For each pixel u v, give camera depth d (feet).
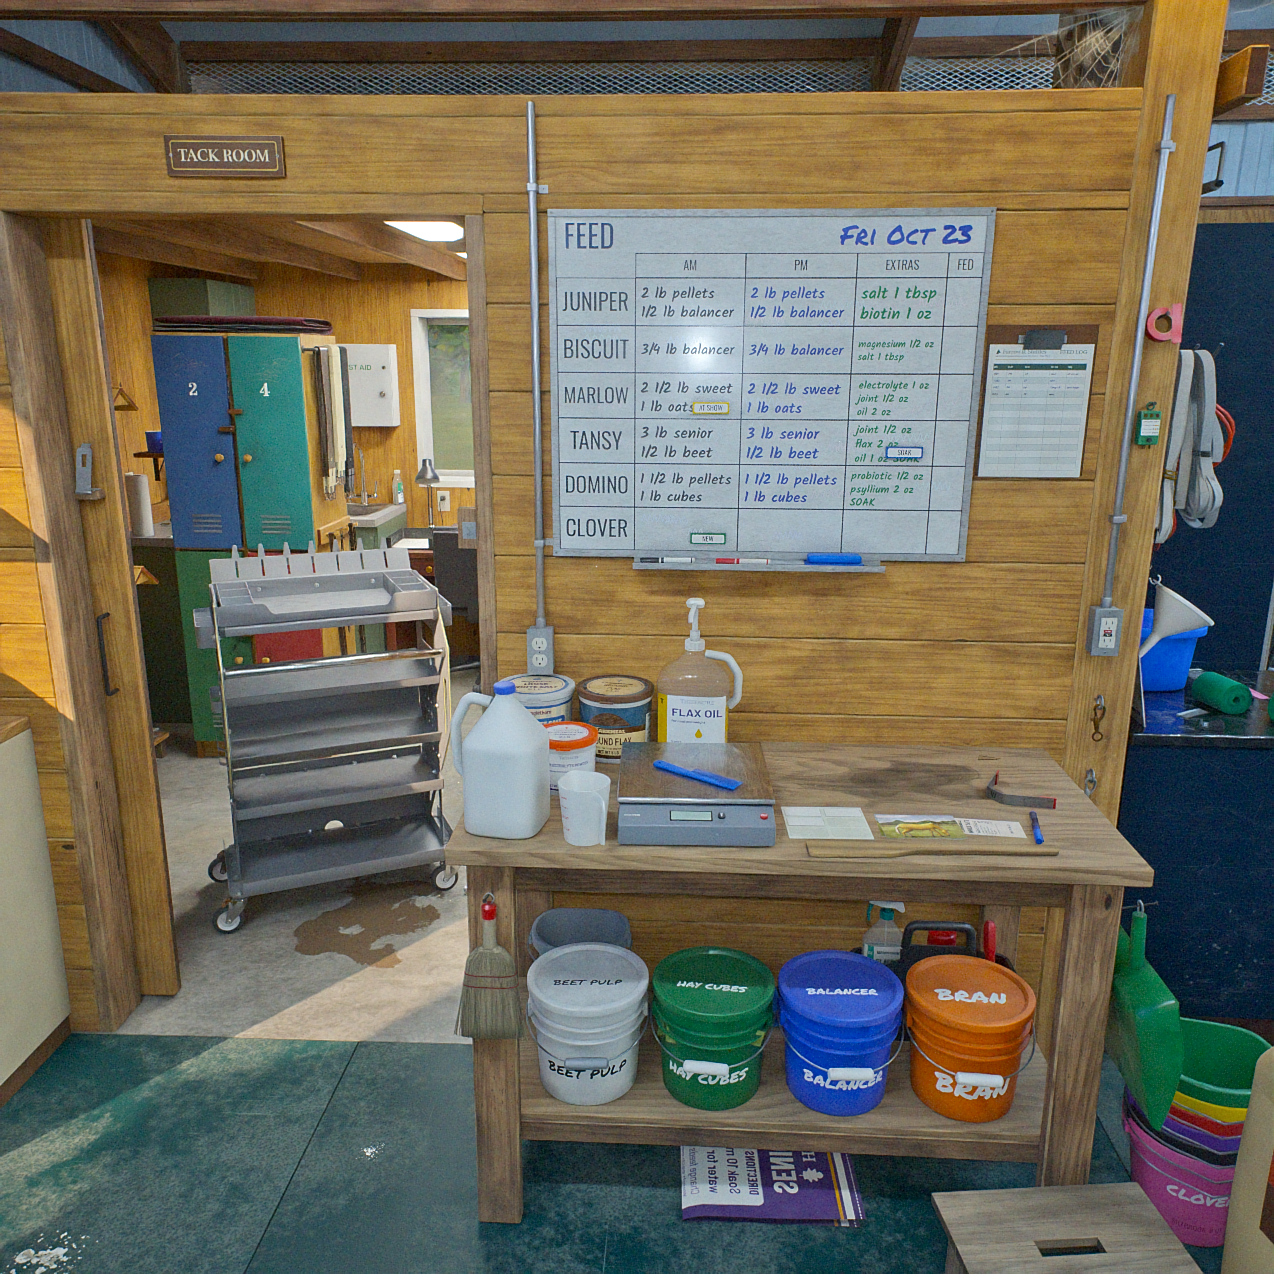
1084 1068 6.731
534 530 7.975
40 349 8.042
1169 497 8.048
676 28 17.887
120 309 16.748
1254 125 18.446
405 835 12.132
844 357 7.507
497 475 7.903
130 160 7.461
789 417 7.630
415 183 7.400
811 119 7.172
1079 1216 6.101
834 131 7.183
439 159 7.353
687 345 7.540
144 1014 9.535
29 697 8.555
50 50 15.920
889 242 7.302
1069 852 6.441
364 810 12.408
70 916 9.006
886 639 8.061
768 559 7.785
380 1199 7.465
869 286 7.380
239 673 10.095
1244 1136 5.958
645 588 8.045
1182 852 8.670
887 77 17.562
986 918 8.388
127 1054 9.000
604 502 7.852
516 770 6.409
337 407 14.738
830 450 7.673
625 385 7.632
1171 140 7.003
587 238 7.395
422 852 11.427
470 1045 9.105
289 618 10.440
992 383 7.520
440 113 7.279
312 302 19.398
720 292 7.439
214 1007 9.632
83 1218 7.323
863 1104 7.144
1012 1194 6.249
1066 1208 6.155
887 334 7.454
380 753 12.320
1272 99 18.116
